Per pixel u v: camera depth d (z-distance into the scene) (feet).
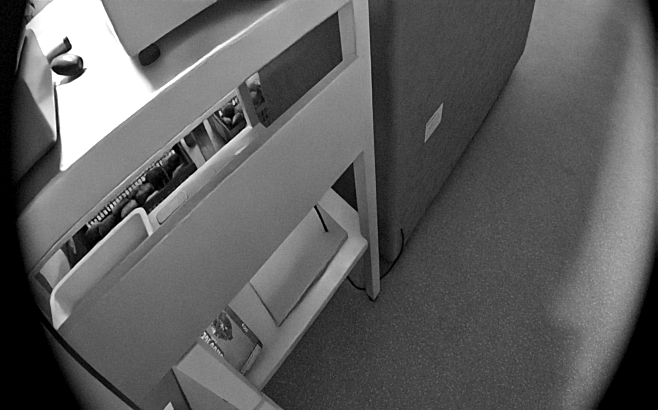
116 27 0.814
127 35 0.842
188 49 0.922
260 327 2.249
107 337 0.932
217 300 1.309
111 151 0.743
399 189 2.624
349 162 1.769
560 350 2.678
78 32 1.259
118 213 4.368
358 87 1.576
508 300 3.077
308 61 2.547
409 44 1.884
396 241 3.071
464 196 3.936
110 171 0.757
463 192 3.975
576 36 5.739
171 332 1.159
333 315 3.277
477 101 3.658
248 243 1.341
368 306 3.283
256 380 2.025
